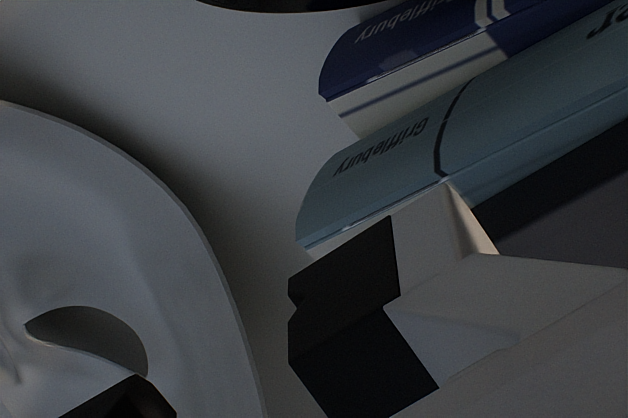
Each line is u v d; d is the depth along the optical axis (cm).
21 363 54.2
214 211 47.5
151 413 14.3
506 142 33.4
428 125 35.8
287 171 45.2
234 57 43.0
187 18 42.7
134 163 46.1
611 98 31.5
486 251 13.7
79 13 44.1
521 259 11.7
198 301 47.5
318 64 42.0
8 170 48.9
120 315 51.3
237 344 45.5
